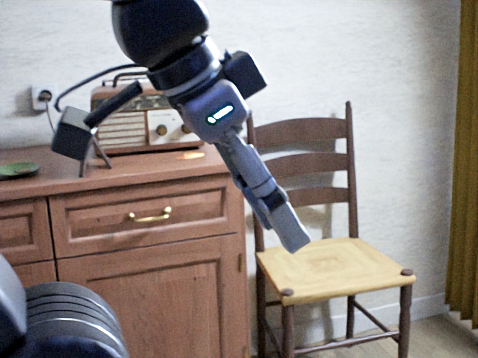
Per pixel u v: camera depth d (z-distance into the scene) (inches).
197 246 74.15
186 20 15.50
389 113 98.83
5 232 67.43
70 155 17.12
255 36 89.88
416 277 107.68
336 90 95.35
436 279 109.06
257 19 89.38
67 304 17.60
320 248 93.35
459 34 95.40
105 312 18.47
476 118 93.43
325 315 104.10
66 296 18.06
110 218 70.45
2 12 79.50
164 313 74.97
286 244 17.47
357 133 98.02
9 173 70.72
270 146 94.40
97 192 69.31
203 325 76.81
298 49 92.15
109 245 71.09
